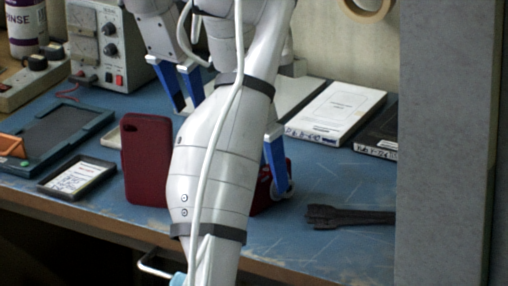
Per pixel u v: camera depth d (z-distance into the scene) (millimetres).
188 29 2418
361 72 2322
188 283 1309
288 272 1835
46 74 2431
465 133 1429
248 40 1810
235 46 1807
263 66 1426
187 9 1761
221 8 1442
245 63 1439
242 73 1407
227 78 1425
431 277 1532
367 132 2134
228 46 1808
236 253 1408
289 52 1806
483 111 1406
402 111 1458
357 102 2229
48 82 2442
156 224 1943
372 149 2094
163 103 2289
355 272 1819
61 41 2623
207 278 1361
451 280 1520
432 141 1454
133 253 2796
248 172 1410
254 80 1415
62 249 2567
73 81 2327
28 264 2479
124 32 2259
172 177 1413
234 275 1411
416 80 1432
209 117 1408
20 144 2073
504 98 1418
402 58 1429
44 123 2209
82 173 2068
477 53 1381
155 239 1937
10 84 2390
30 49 2549
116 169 2079
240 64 1403
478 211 1462
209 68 1853
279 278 1848
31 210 2078
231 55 1813
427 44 1407
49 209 2025
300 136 2154
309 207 1960
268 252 1869
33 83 2403
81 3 2283
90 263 2663
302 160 2099
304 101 2271
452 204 1476
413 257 1533
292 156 2112
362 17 2204
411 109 1451
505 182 1461
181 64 1971
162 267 2770
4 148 2100
